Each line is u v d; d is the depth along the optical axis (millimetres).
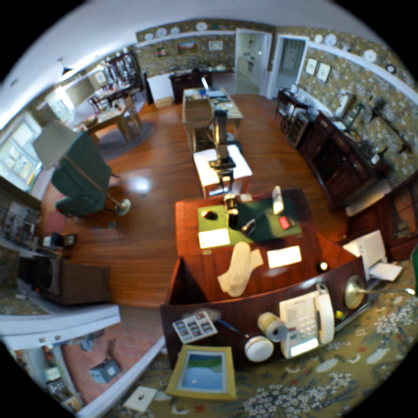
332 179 1448
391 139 555
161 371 290
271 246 760
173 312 390
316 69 1158
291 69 2230
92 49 953
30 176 1857
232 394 133
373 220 885
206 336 351
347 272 385
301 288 394
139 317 1187
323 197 1708
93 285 1087
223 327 363
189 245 790
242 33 2786
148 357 365
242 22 1196
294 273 680
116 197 1884
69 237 1584
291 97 1761
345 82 816
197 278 711
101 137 2789
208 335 351
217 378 194
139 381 206
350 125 1061
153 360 357
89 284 1034
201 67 2434
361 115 862
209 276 713
